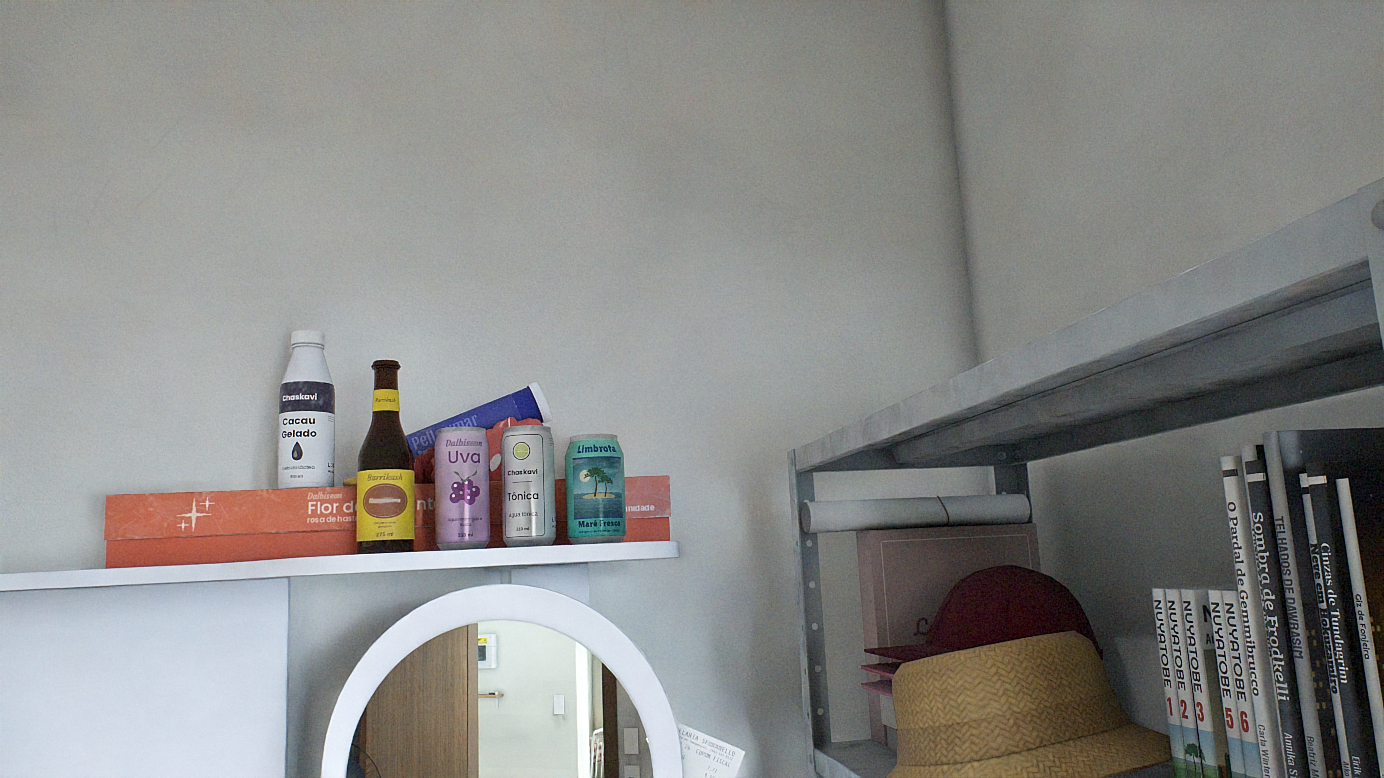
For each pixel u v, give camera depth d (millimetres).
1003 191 1415
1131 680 1138
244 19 1428
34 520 1277
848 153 1537
